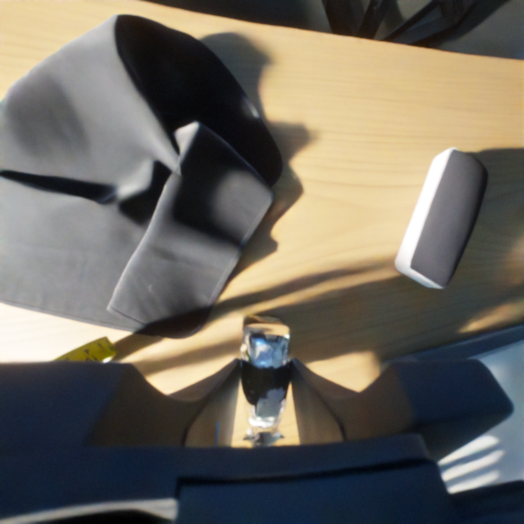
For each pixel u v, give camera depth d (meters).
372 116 0.180
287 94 0.162
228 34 0.147
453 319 0.227
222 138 0.155
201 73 0.139
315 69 0.164
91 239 0.138
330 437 0.066
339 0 0.706
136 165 0.143
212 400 0.075
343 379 0.205
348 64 0.169
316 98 0.167
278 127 0.164
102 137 0.136
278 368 0.122
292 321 0.187
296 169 0.172
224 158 0.145
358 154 0.182
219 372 0.103
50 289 0.141
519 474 0.275
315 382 0.094
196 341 0.171
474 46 0.980
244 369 0.126
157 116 0.127
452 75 0.193
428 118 0.192
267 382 0.121
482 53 0.995
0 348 0.140
